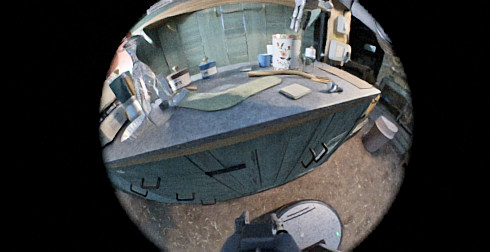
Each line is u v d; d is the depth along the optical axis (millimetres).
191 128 143
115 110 143
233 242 62
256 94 202
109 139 108
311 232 316
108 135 104
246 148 201
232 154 202
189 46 370
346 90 210
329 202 577
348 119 298
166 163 165
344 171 740
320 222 346
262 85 225
